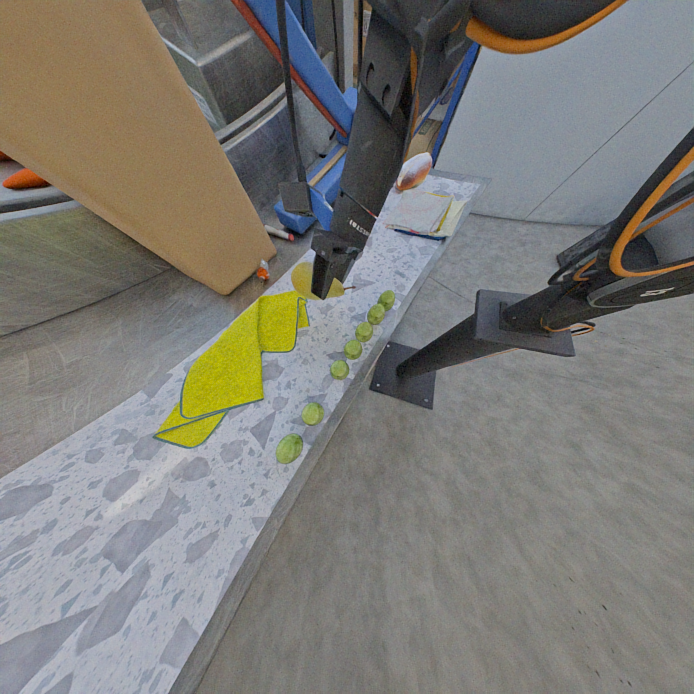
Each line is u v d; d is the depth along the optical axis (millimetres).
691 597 843
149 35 247
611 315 1268
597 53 1224
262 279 391
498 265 1481
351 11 555
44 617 240
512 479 916
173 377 325
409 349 1176
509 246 1556
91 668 227
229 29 502
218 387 310
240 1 304
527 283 1397
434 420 1005
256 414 296
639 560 860
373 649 757
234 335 336
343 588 791
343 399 305
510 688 751
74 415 308
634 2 1159
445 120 1502
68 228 340
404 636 764
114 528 256
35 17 213
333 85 431
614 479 941
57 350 350
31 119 219
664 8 1153
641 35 1186
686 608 834
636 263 269
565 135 1363
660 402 1070
